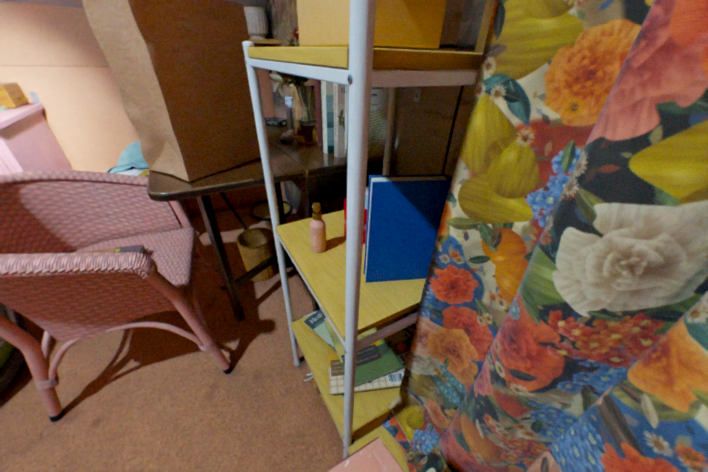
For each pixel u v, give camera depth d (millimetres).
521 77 258
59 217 945
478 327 418
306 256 610
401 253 514
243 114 723
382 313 481
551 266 251
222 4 594
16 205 849
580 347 260
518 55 252
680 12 152
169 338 1155
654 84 166
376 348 819
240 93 693
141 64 537
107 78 1436
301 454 835
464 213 354
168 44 530
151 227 1085
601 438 257
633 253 202
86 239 1009
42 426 876
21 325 1067
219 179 673
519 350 307
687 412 194
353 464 315
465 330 447
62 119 1429
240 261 1590
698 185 169
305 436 874
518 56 253
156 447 839
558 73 242
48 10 1239
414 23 322
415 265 536
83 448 832
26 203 874
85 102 1440
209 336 935
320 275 559
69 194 950
